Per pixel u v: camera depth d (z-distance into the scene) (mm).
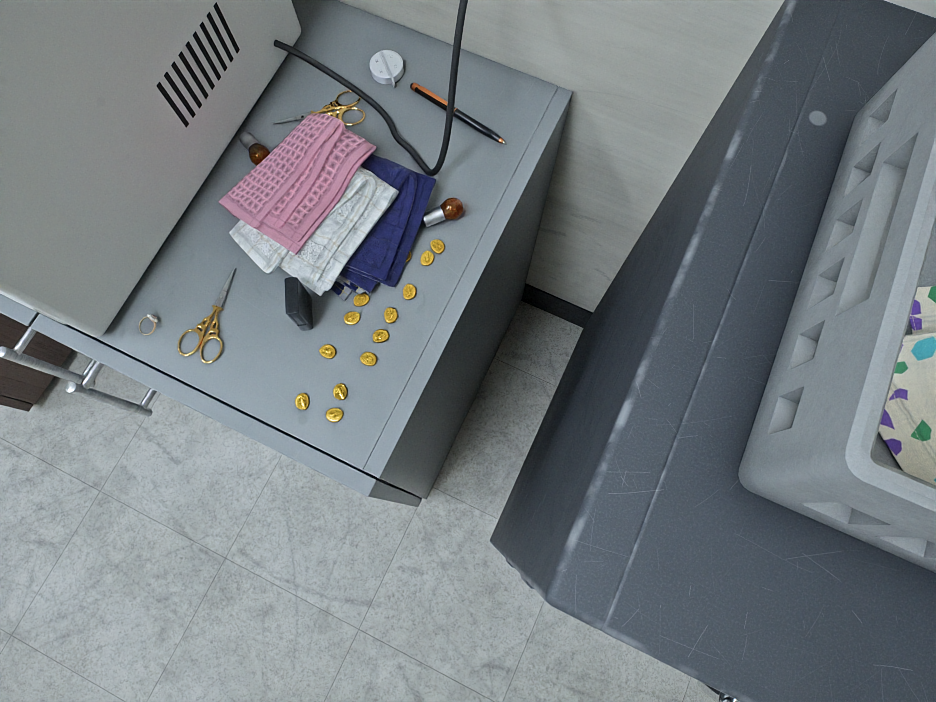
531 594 1208
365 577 1220
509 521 907
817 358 318
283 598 1212
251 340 625
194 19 551
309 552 1235
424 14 699
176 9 528
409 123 691
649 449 372
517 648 1182
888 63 445
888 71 443
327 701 1162
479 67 710
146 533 1249
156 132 567
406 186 631
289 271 613
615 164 790
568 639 1185
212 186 673
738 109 469
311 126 625
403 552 1232
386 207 620
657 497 365
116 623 1204
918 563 337
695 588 351
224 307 635
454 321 627
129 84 515
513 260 871
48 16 426
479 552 1230
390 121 682
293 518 1253
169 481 1276
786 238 409
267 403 607
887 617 345
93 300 583
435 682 1168
